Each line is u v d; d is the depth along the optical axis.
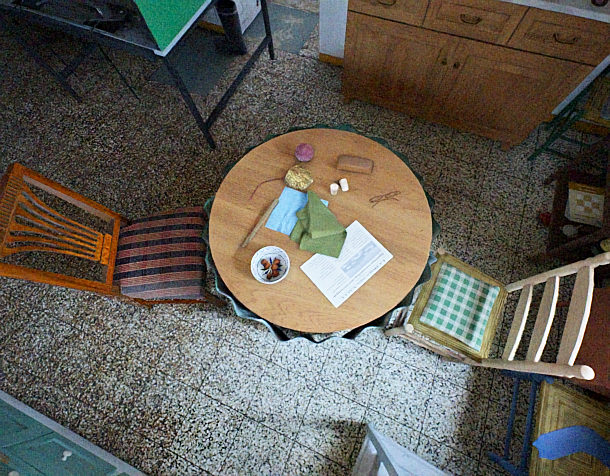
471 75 1.755
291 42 2.676
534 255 1.868
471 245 1.903
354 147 1.291
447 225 1.960
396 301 1.037
